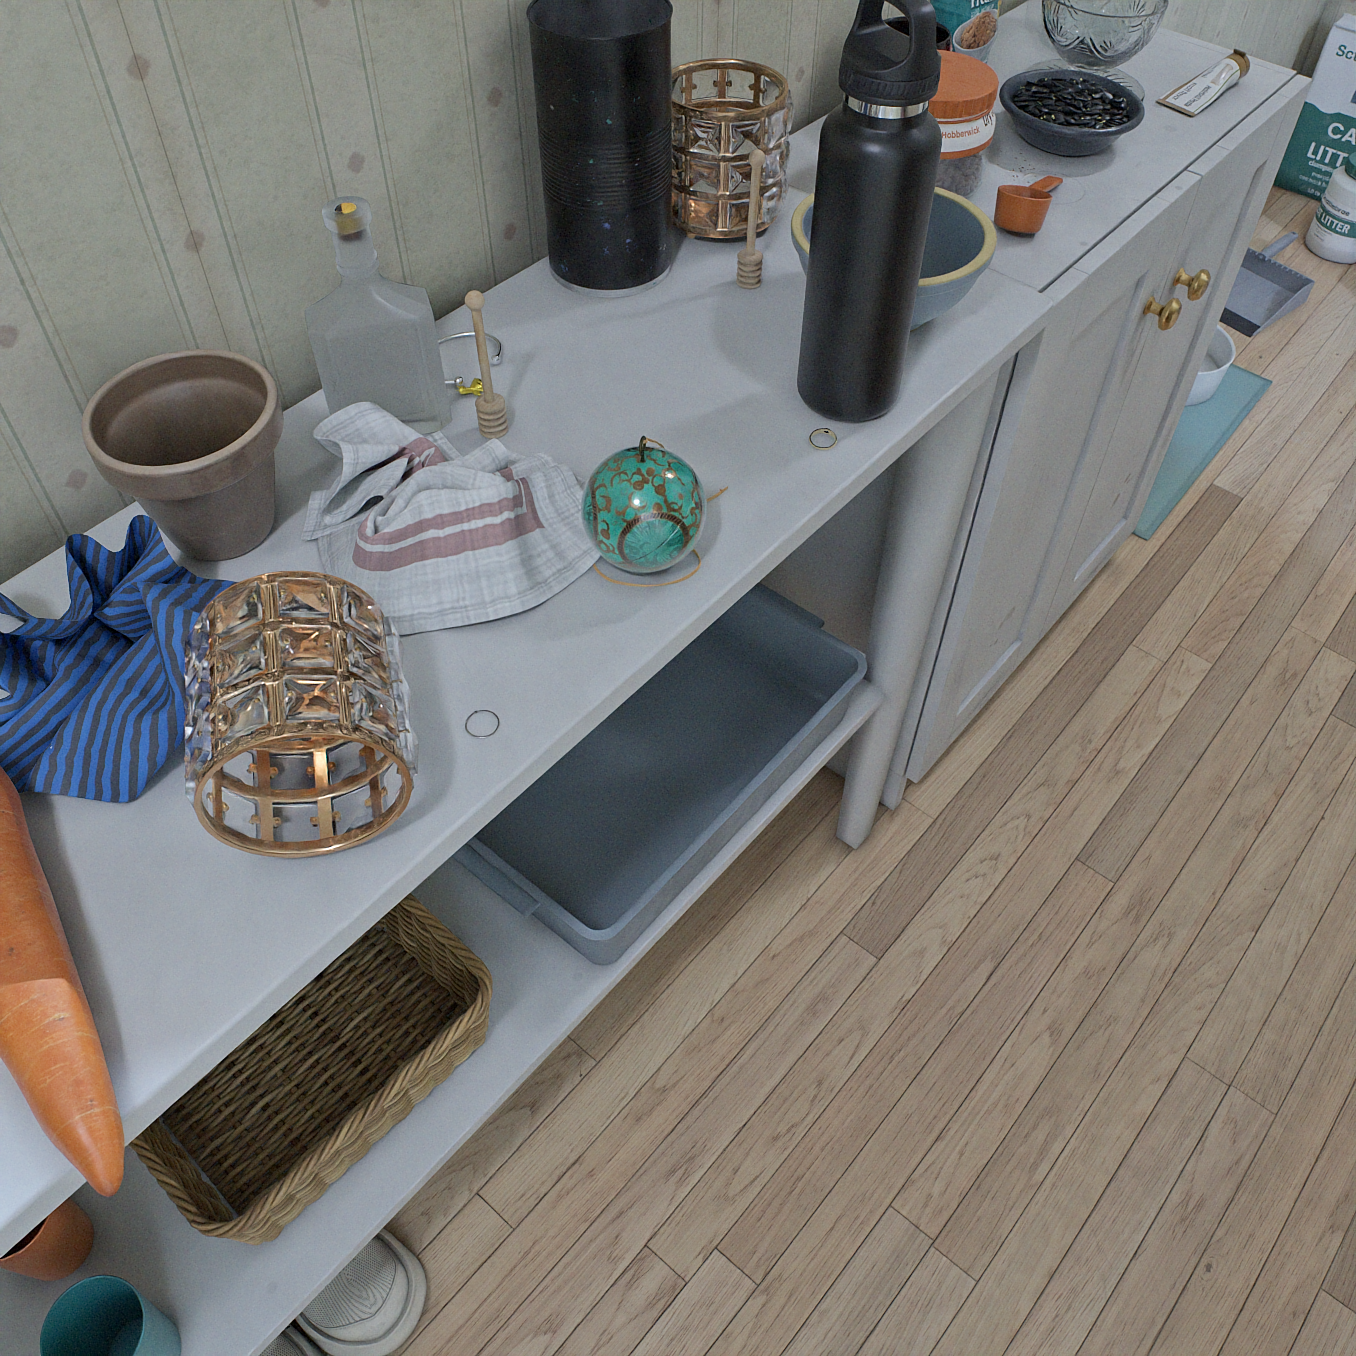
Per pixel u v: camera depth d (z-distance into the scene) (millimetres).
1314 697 1678
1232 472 1993
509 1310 1167
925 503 1045
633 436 804
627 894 1102
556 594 710
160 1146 896
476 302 721
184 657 576
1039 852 1513
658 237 893
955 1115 1297
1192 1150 1269
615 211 856
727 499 764
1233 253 1361
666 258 918
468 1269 1192
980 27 1140
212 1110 963
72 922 568
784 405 827
